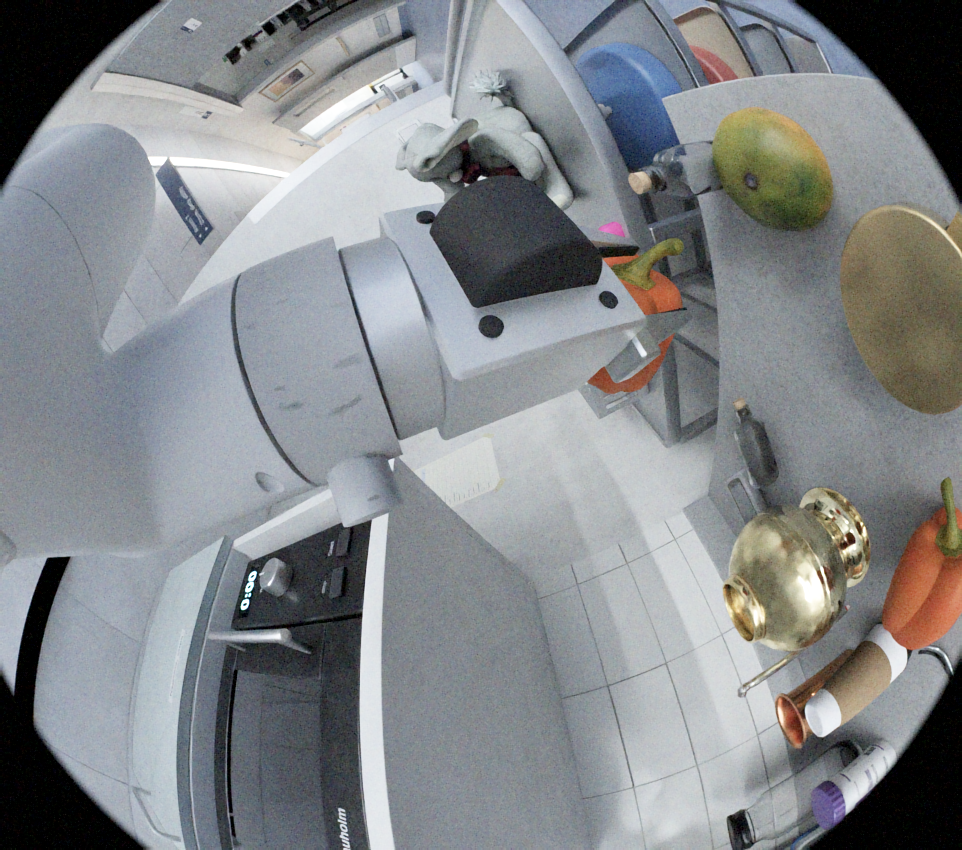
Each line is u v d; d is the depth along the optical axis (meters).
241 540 0.376
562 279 0.075
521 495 0.728
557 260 0.066
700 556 0.419
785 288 0.141
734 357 0.258
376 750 0.108
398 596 0.208
